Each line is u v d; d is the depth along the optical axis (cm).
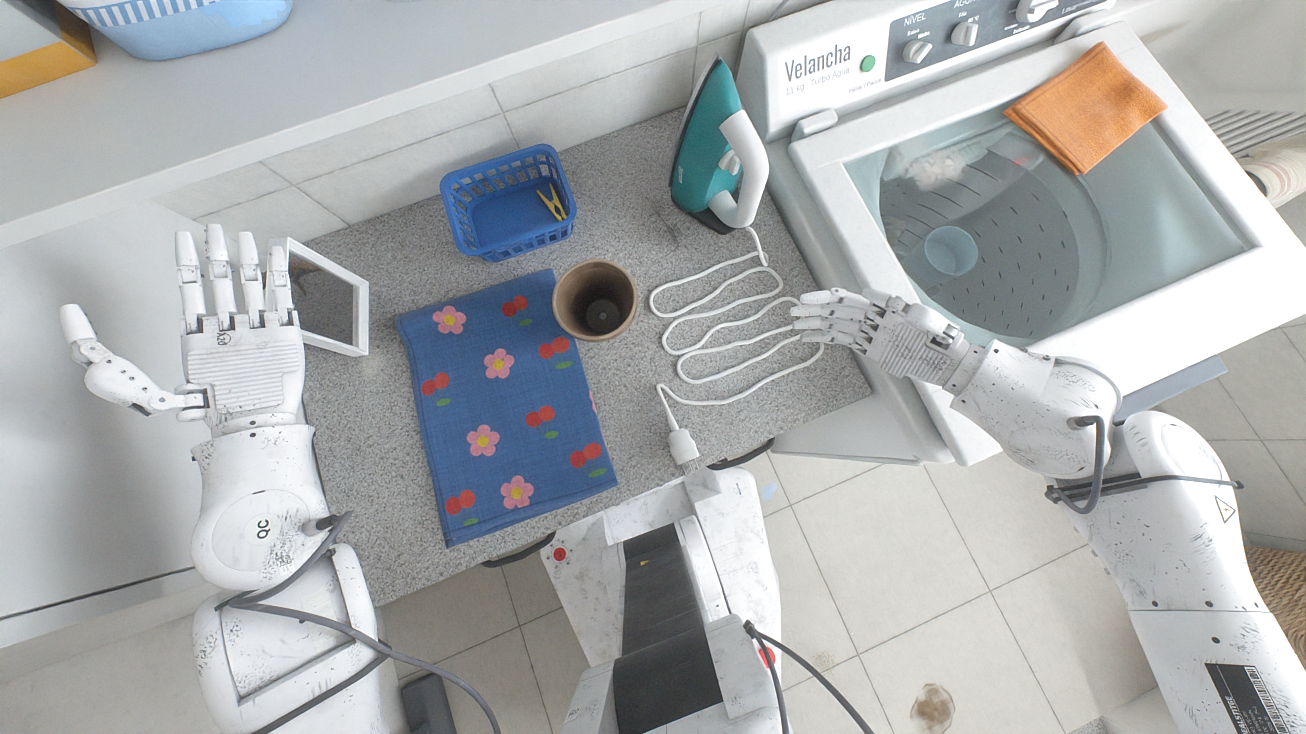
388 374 70.1
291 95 32.3
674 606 64.7
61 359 41.9
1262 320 62.4
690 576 74.2
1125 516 38.9
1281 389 124.9
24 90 32.5
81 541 38.2
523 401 68.7
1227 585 34.4
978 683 136.8
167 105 32.2
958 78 76.2
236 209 64.2
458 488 65.7
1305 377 119.6
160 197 58.0
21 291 40.9
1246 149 91.9
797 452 120.7
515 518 64.9
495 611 141.7
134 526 42.3
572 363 70.1
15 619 33.1
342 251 74.8
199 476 50.0
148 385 34.6
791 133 73.3
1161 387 60.8
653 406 68.9
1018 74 71.6
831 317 52.5
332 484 66.4
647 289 73.1
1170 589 35.8
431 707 131.3
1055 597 142.1
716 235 75.2
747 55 67.6
